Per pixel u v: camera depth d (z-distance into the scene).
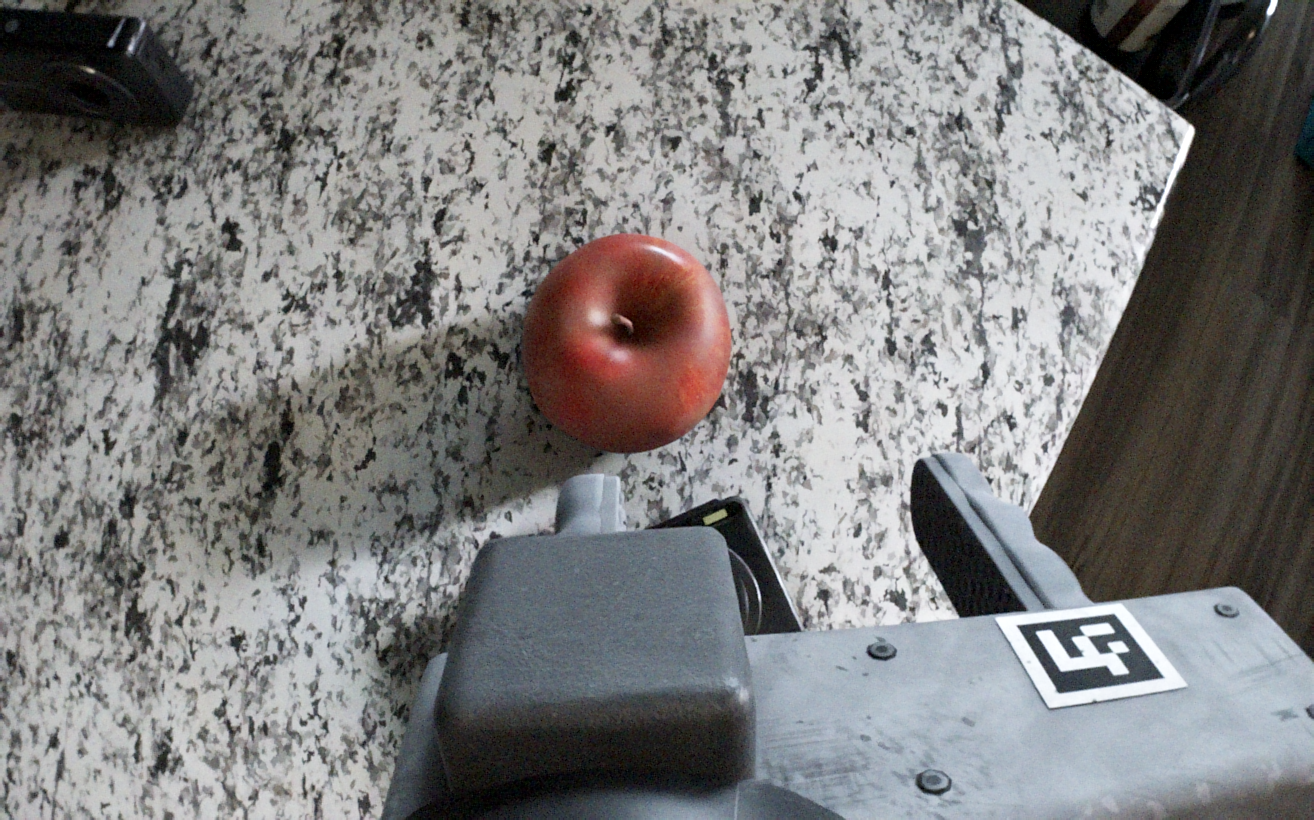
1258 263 1.430
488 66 0.371
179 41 0.361
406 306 0.352
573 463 0.348
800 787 0.100
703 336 0.291
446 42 0.371
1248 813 0.093
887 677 0.117
